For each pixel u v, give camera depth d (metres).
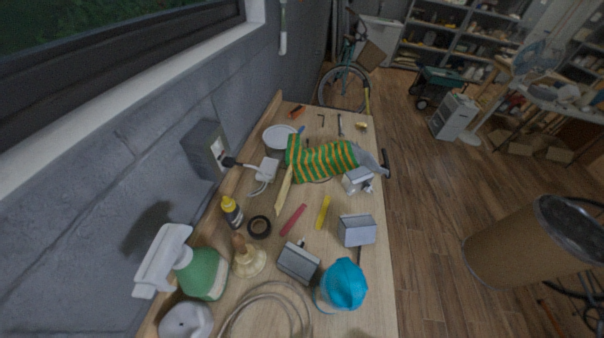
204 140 0.334
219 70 0.409
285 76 1.003
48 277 0.165
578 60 3.384
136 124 0.242
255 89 0.633
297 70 1.302
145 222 0.283
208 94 0.388
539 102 1.794
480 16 3.450
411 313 1.097
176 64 0.335
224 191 0.497
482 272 1.212
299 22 1.085
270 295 0.389
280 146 0.598
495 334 1.034
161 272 0.207
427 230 1.493
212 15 0.463
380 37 3.588
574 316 1.105
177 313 0.304
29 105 0.186
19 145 0.172
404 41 3.684
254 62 0.583
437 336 1.022
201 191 0.425
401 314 1.090
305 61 1.575
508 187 1.911
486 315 1.104
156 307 0.310
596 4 2.894
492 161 2.189
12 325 0.139
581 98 1.887
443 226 1.530
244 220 0.502
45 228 0.160
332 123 0.848
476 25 3.522
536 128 2.933
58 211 0.169
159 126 0.281
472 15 3.467
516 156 2.315
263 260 0.431
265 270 0.424
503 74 4.253
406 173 1.912
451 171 1.996
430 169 1.986
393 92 3.212
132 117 0.235
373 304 0.396
